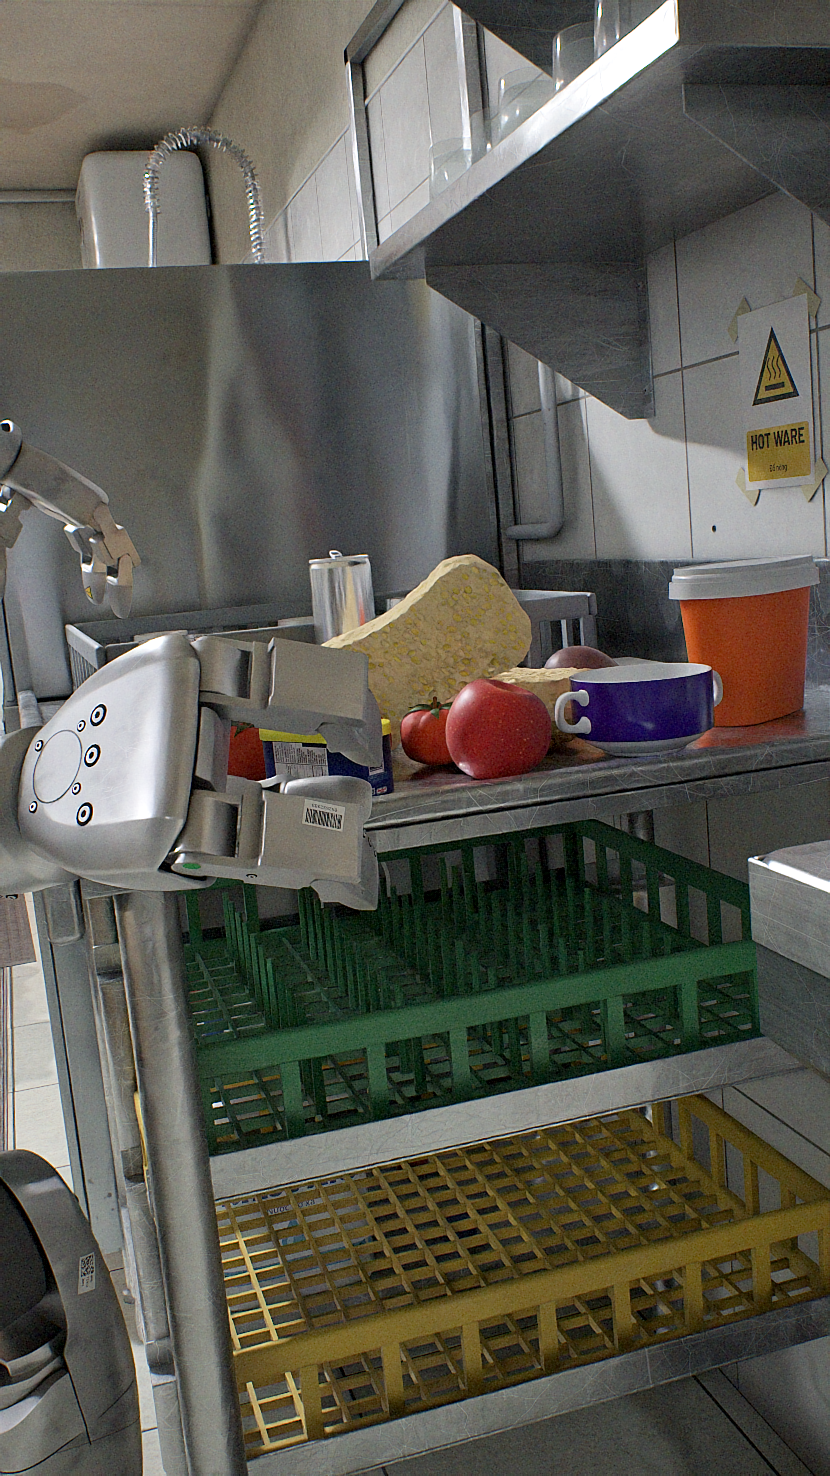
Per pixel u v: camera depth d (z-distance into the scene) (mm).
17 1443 777
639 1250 990
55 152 3953
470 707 912
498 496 1918
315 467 1815
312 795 496
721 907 1497
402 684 1064
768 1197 1479
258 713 463
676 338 1427
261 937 1381
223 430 1772
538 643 1343
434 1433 938
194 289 1739
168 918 801
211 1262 837
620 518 1611
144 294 1721
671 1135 1593
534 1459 1526
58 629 1741
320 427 1810
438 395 1853
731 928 1481
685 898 1242
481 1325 1068
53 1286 787
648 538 1549
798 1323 1020
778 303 1235
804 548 1250
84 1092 1825
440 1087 982
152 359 1734
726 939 1495
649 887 1303
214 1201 846
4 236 4338
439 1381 995
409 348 1833
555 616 1344
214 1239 839
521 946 1302
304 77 2738
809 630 1232
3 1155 807
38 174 4162
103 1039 1749
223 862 436
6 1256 758
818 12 826
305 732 477
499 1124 923
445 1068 1030
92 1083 1827
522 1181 1284
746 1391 1593
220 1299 844
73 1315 789
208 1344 839
